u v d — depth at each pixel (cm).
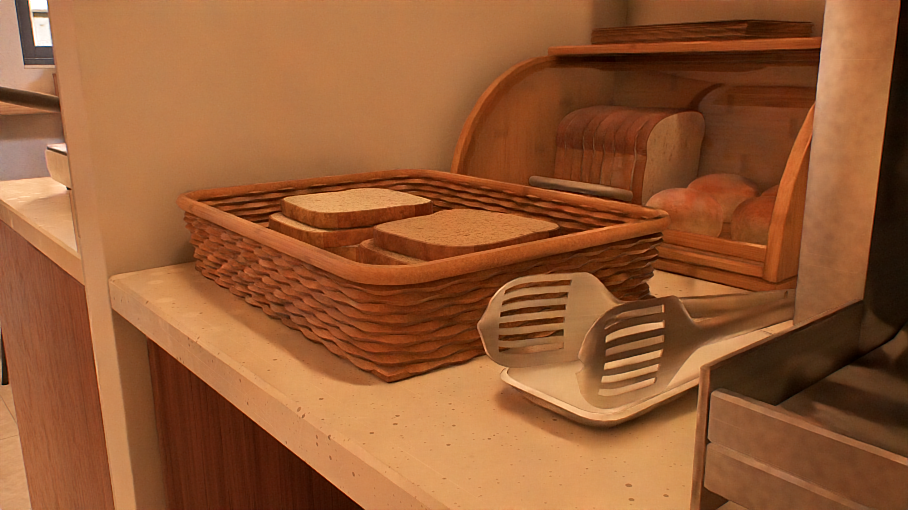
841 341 28.8
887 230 29.6
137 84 61.6
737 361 24.0
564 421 36.1
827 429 20.6
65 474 94.1
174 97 63.7
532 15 87.5
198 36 64.0
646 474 31.4
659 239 51.8
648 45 76.8
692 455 32.9
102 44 59.5
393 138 78.4
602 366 32.2
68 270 73.7
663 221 50.2
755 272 55.7
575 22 92.1
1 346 256.7
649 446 33.7
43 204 96.0
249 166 69.0
